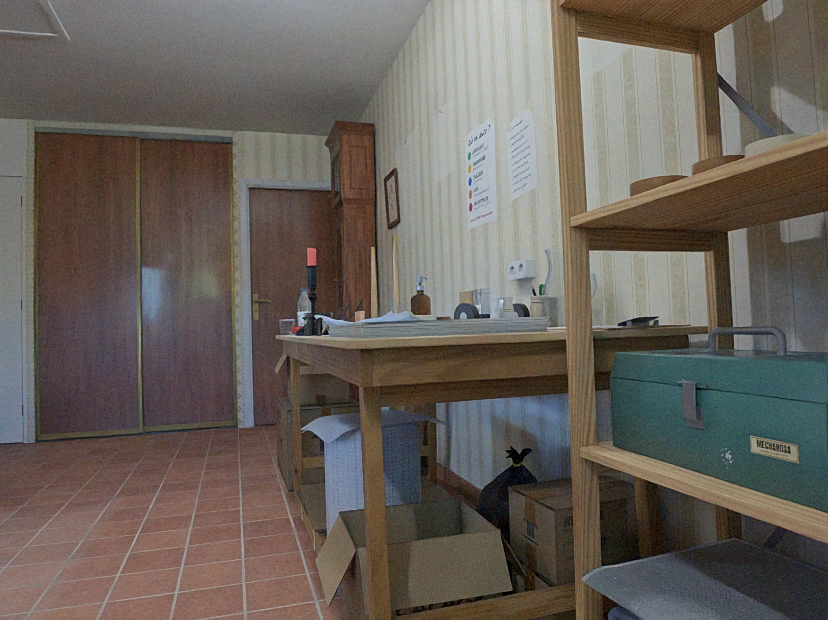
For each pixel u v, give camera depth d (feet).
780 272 3.543
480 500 5.772
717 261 3.745
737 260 3.856
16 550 6.770
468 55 8.183
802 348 3.409
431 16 9.650
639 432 3.110
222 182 15.708
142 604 5.353
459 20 8.474
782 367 2.261
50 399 14.097
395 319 4.812
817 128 3.282
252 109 14.236
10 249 13.941
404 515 5.127
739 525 3.702
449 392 3.915
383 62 11.949
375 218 13.727
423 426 9.840
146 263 15.036
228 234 15.692
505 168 7.154
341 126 13.073
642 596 2.810
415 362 3.464
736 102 3.701
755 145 3.036
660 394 2.941
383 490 3.672
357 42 11.063
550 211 6.160
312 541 6.884
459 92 8.538
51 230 14.281
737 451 2.460
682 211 3.018
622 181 5.001
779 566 3.080
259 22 10.196
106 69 11.730
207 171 15.603
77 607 5.302
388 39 10.988
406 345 3.351
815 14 3.262
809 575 2.946
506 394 4.038
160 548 6.786
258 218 15.862
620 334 3.793
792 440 2.196
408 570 4.113
